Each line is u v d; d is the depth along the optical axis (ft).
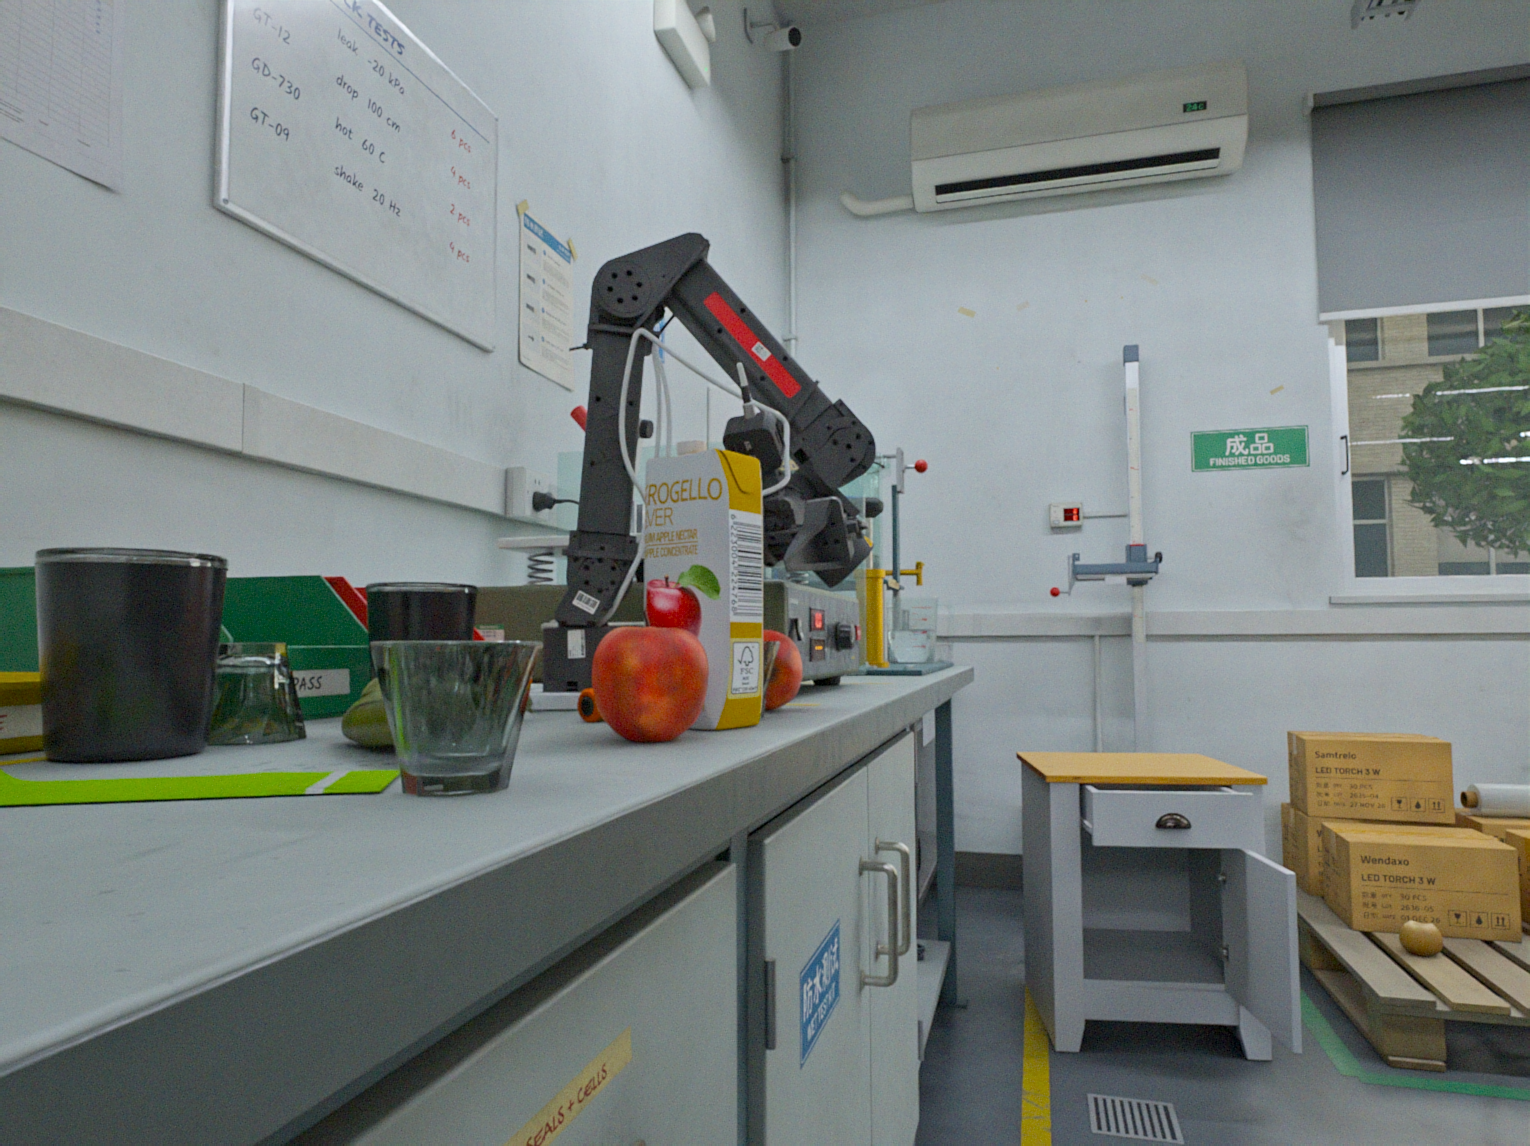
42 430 2.956
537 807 1.134
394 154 4.571
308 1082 0.639
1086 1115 5.684
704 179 9.107
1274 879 5.733
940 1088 6.035
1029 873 7.597
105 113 3.174
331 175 4.153
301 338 4.017
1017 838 10.927
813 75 12.138
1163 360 10.793
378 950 0.709
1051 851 6.646
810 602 3.442
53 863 0.853
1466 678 9.812
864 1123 3.331
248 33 3.723
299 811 1.113
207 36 3.585
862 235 11.840
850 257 11.866
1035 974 7.364
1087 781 6.624
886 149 11.819
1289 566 10.320
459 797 1.210
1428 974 6.750
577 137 6.537
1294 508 10.339
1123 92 10.351
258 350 3.791
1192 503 10.623
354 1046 0.682
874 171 11.845
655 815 1.227
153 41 3.362
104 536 3.146
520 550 3.570
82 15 3.101
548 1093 1.253
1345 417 10.560
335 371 4.210
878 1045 3.647
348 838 0.957
